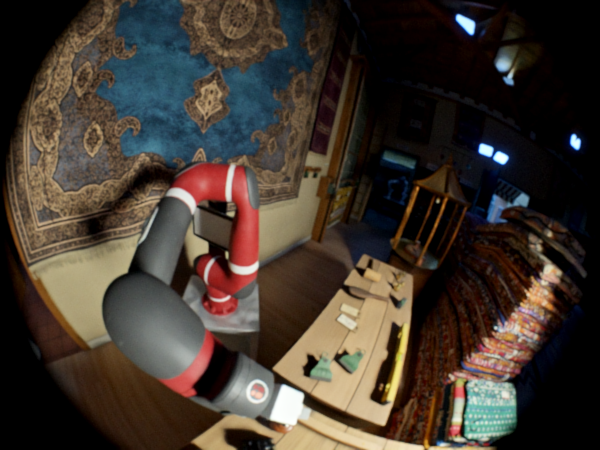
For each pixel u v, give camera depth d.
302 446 0.223
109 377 0.372
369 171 4.621
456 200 1.189
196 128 0.958
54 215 0.292
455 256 1.809
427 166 3.567
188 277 1.339
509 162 2.378
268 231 2.170
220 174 0.425
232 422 0.263
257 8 0.724
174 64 0.606
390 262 1.753
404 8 1.306
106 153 0.524
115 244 0.717
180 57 0.609
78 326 0.391
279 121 1.560
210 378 0.102
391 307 0.874
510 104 1.512
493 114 2.347
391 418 0.620
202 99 0.892
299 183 2.253
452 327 0.917
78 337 0.355
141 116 0.613
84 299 0.488
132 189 0.726
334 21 1.389
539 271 0.313
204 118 0.966
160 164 0.831
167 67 0.582
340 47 1.743
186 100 0.811
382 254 3.364
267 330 1.424
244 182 0.447
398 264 1.658
